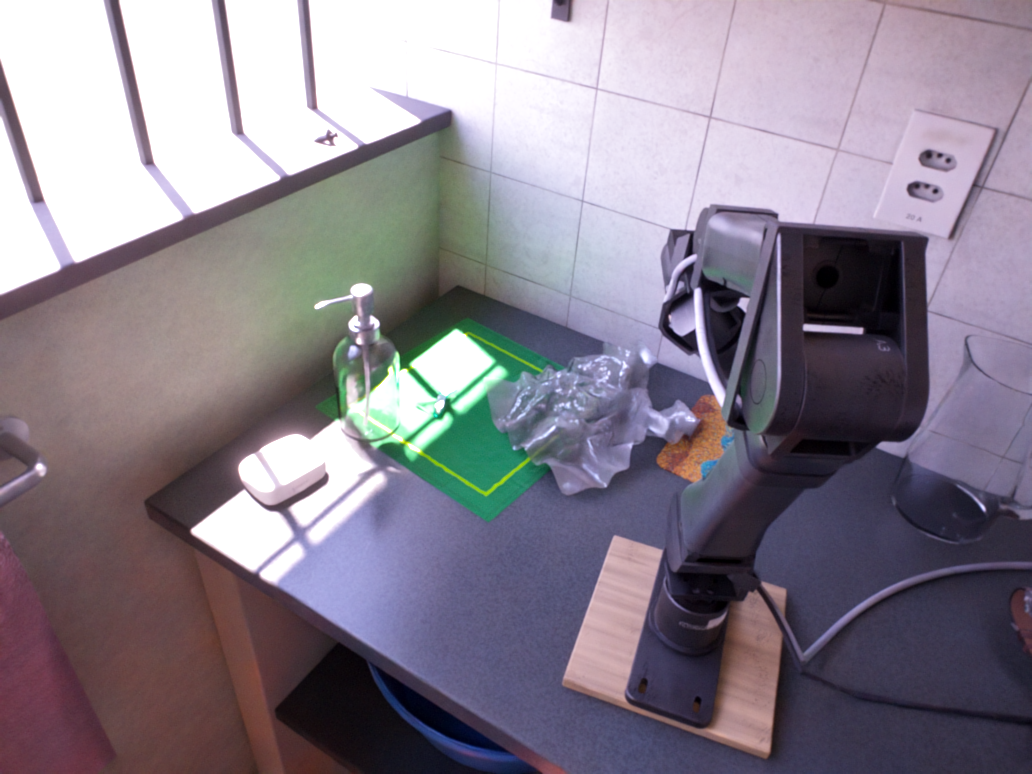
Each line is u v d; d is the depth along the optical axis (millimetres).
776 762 646
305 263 968
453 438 940
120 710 978
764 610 755
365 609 737
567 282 1126
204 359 881
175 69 2456
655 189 979
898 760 655
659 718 665
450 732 1084
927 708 692
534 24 954
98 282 727
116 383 788
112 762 1002
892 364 420
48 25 2077
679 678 677
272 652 1036
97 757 817
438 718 1099
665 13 865
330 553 787
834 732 672
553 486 888
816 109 832
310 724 1082
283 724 1137
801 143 858
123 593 907
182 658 1049
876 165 828
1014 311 828
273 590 758
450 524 831
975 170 774
